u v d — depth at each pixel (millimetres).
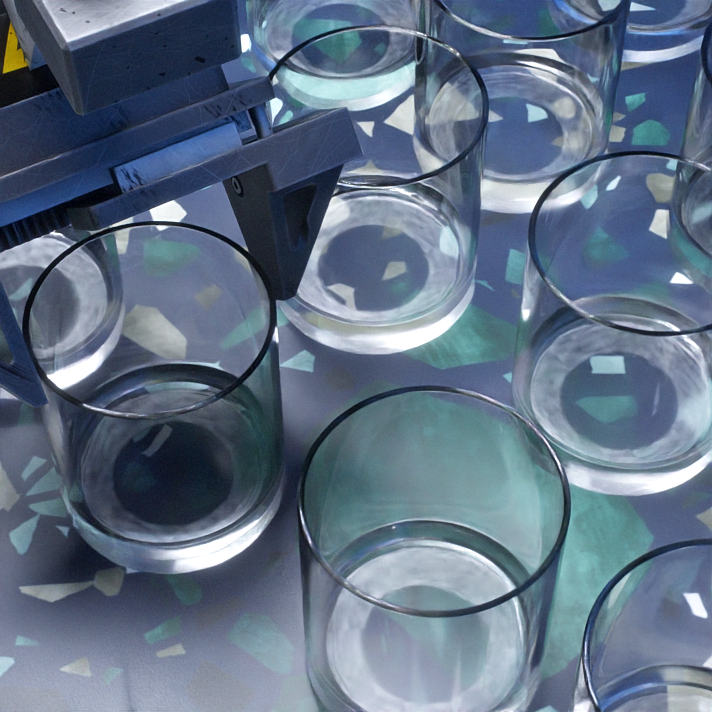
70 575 604
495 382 655
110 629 592
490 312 675
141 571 605
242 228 570
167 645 588
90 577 604
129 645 588
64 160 503
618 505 622
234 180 557
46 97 504
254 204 550
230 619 594
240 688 578
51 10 391
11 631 591
